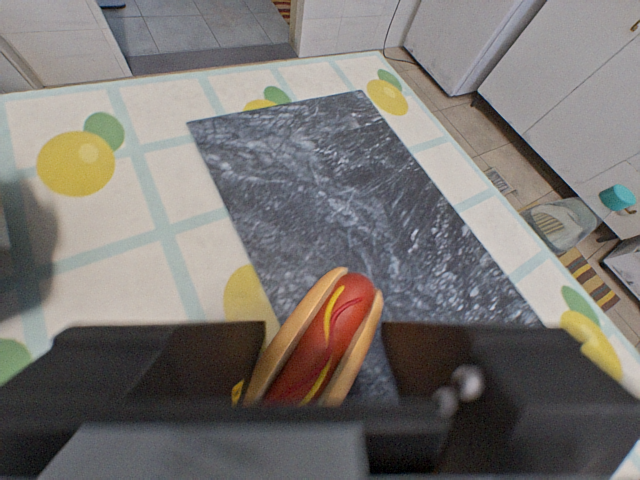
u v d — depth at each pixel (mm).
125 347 54
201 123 207
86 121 189
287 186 199
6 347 126
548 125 1370
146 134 195
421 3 1570
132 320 142
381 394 151
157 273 155
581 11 1123
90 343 54
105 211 164
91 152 179
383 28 1658
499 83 1490
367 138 242
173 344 57
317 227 189
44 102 188
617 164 1209
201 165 194
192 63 1321
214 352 78
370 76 291
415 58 1744
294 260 174
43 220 154
